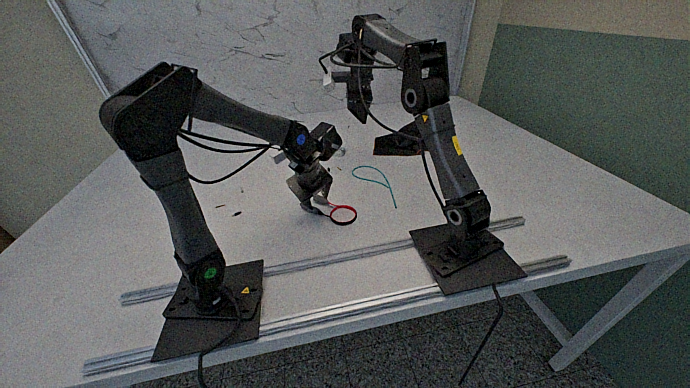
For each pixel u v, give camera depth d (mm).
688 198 827
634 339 1043
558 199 777
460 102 1502
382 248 645
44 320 567
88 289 625
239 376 1247
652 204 735
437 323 1387
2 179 1474
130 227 799
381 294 544
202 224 427
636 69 903
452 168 534
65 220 848
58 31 1154
